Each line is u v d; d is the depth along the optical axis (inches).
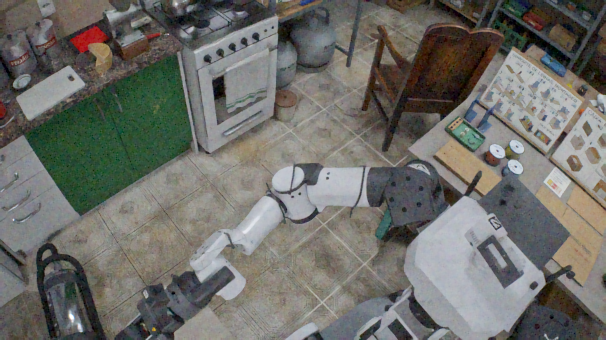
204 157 98.82
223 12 76.85
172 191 92.16
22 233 70.99
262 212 35.28
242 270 82.12
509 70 67.48
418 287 32.36
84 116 66.56
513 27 134.03
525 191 30.36
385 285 82.39
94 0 71.16
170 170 95.66
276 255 84.81
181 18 77.48
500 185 30.86
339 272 83.53
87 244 81.85
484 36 70.46
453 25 68.48
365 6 148.56
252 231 34.33
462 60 77.46
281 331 75.05
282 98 103.51
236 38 75.87
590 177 60.95
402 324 43.73
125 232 84.67
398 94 88.42
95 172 77.26
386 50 131.77
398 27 141.55
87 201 80.59
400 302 43.53
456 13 153.89
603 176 59.30
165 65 73.17
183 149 97.93
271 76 91.86
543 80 63.77
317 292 80.51
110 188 83.63
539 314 25.12
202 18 77.80
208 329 44.68
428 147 64.50
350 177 34.19
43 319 70.28
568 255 53.42
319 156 101.88
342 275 83.17
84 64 66.19
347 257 85.76
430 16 149.42
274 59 88.39
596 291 50.03
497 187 30.80
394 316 44.42
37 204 69.87
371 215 92.58
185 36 73.74
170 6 73.73
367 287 81.88
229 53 77.35
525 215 29.32
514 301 25.98
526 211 29.48
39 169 65.59
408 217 31.38
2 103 56.41
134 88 71.26
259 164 98.86
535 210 29.43
